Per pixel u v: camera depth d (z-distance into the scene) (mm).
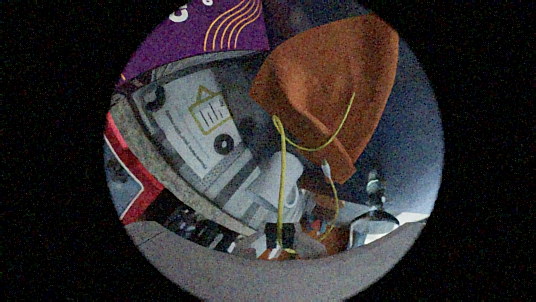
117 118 56
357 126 124
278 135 232
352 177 191
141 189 137
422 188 87
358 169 172
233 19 56
